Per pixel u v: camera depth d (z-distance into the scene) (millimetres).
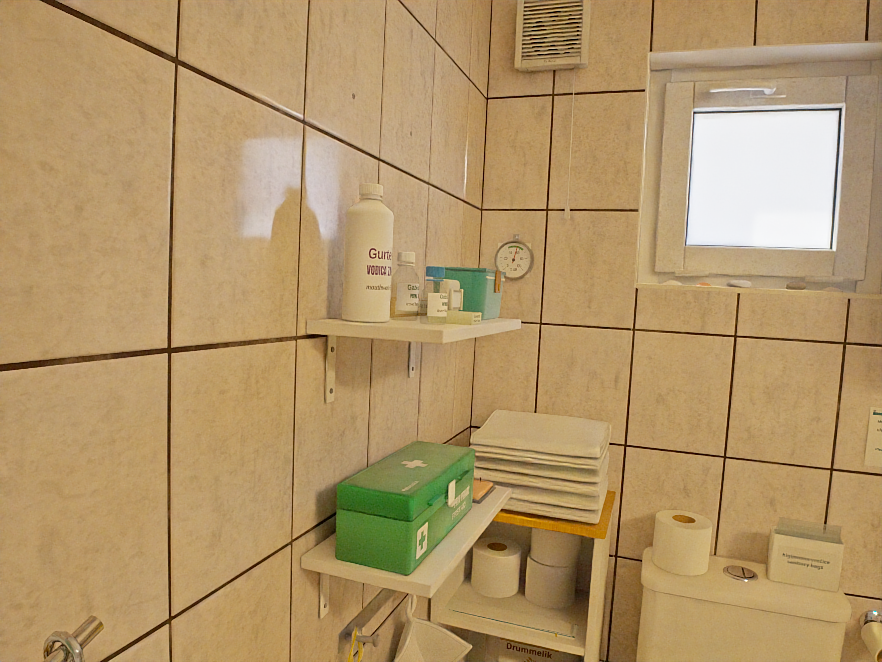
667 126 1331
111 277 473
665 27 1248
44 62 404
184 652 577
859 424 1167
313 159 734
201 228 564
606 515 1183
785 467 1218
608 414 1336
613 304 1319
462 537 850
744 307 1229
